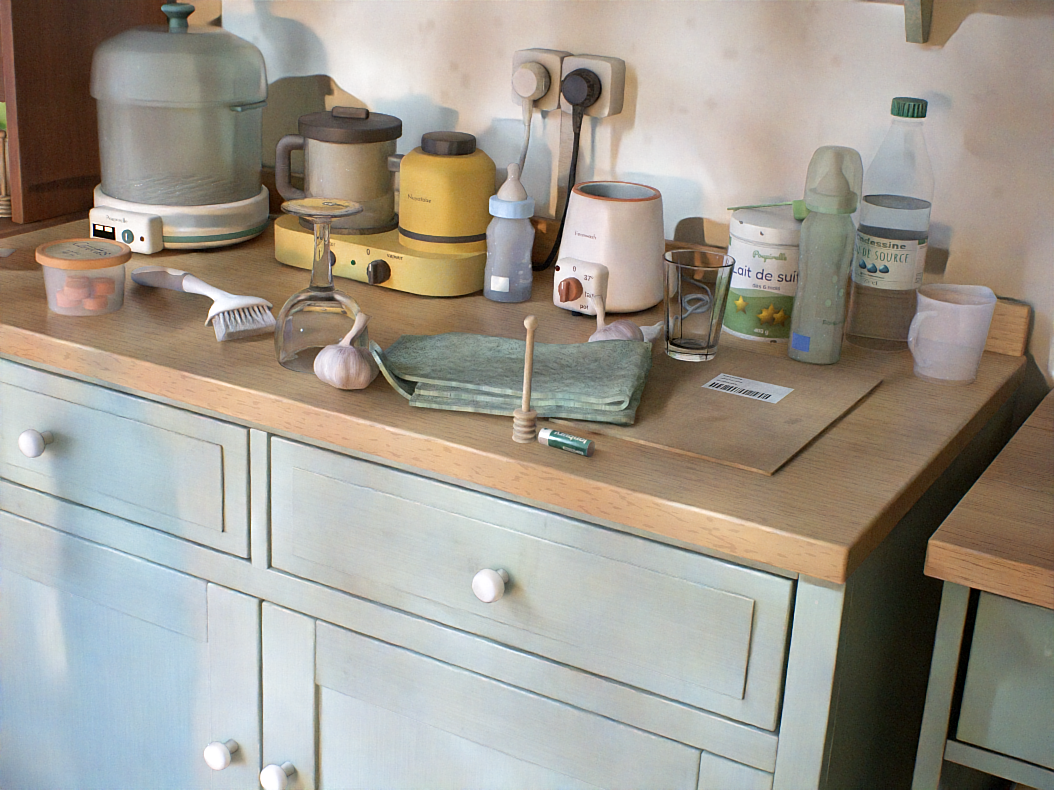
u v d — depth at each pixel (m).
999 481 1.338
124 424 1.514
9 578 1.688
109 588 1.597
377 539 1.389
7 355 1.580
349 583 1.426
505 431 1.331
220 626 1.528
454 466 1.303
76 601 1.641
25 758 1.760
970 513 1.265
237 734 1.558
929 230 1.656
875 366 1.559
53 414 1.562
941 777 1.302
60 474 1.581
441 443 1.304
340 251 1.749
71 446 1.562
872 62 1.639
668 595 1.249
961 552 1.201
